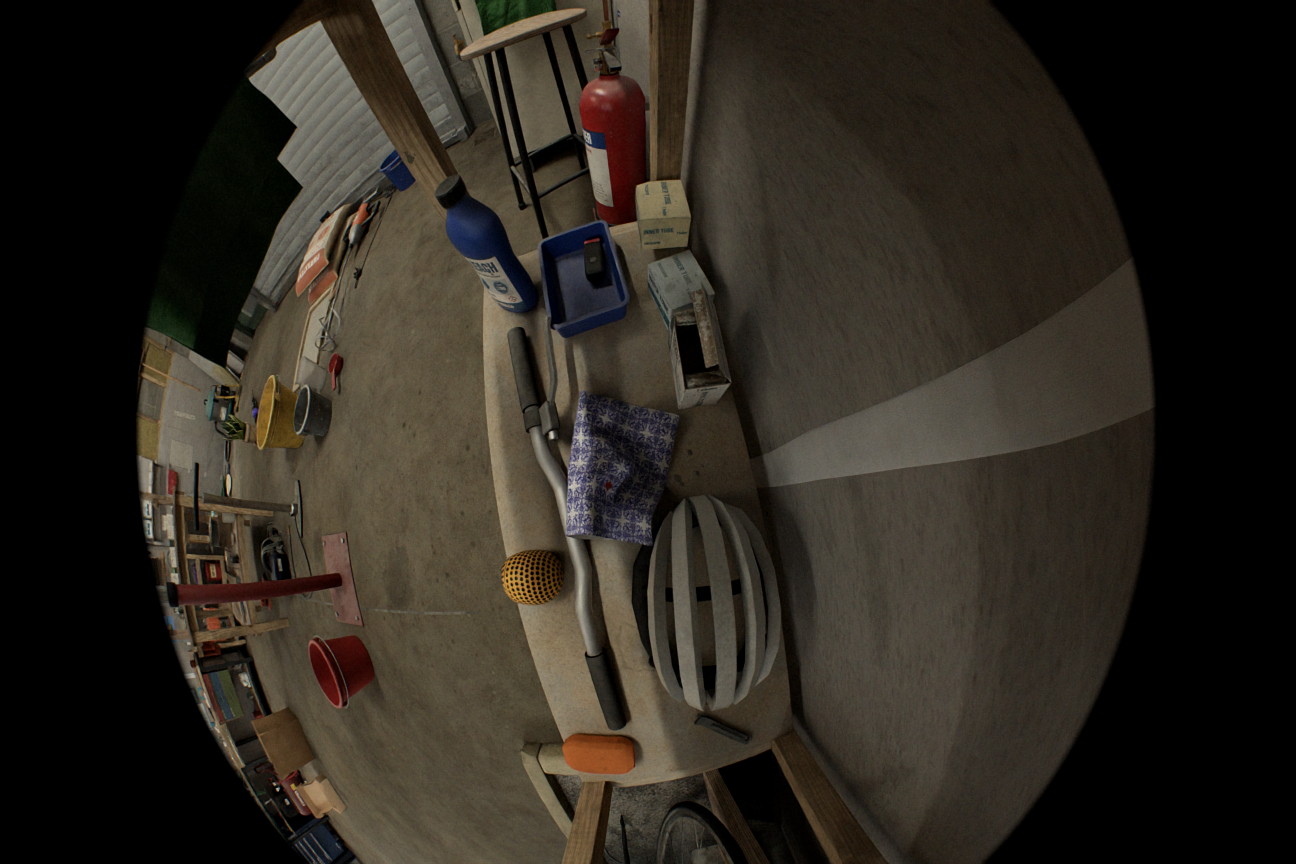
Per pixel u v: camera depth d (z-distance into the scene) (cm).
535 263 48.3
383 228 94.9
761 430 42.0
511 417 43.0
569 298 46.2
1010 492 6.5
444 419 74.3
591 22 41.6
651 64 22.4
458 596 65.0
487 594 65.4
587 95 36.8
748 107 19.6
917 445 14.0
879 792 11.0
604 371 44.0
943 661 9.7
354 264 91.8
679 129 31.0
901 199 9.9
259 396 82.0
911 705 11.7
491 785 50.7
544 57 49.5
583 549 37.5
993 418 7.6
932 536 12.8
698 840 44.2
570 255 47.9
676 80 23.4
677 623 26.6
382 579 64.9
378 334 81.4
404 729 52.8
